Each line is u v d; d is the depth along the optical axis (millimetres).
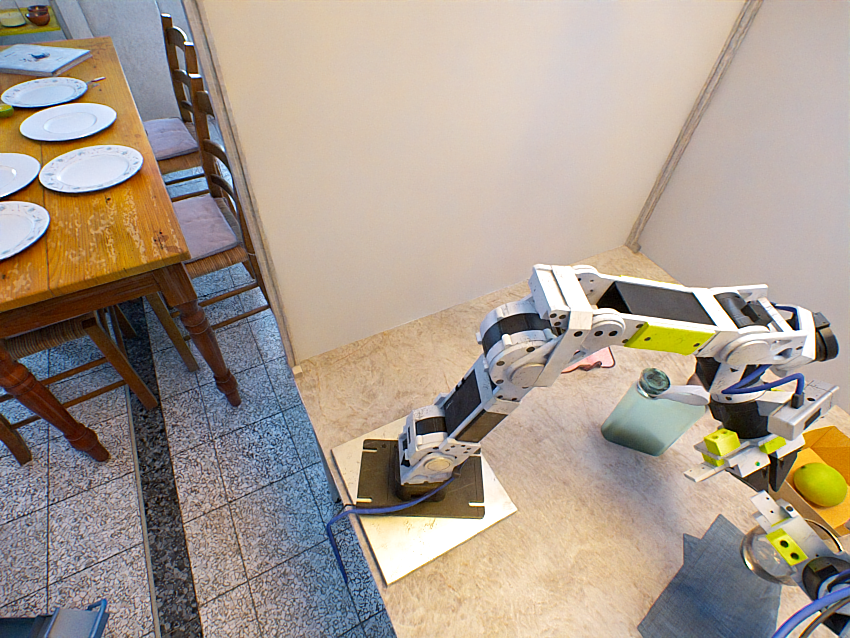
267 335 1894
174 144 1926
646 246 1201
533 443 823
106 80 1692
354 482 743
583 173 938
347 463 764
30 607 1216
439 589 658
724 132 937
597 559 696
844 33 728
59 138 1347
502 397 513
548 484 772
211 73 486
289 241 704
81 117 1470
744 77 873
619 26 721
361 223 748
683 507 757
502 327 469
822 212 831
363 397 871
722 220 1000
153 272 1112
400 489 688
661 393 709
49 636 999
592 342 431
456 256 928
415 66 605
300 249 725
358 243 775
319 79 558
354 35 542
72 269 1000
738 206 960
